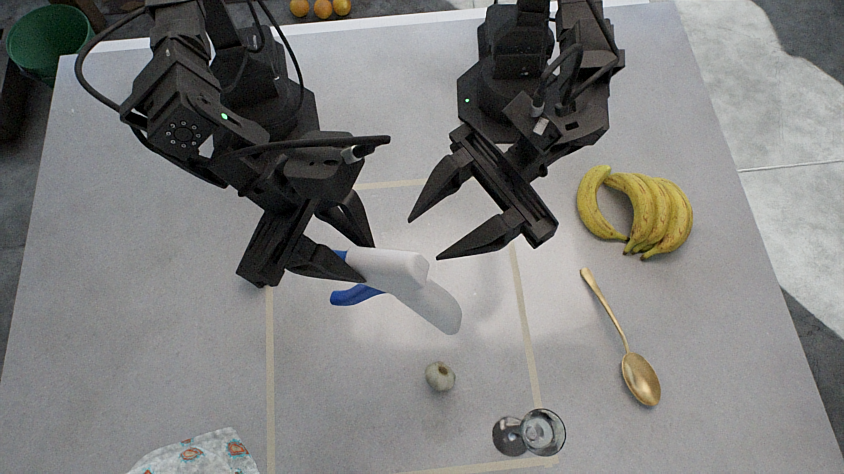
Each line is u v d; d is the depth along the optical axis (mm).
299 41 1080
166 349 854
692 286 876
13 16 2211
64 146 999
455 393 820
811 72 2029
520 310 866
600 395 815
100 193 961
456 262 899
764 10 2145
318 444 797
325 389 826
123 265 909
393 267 490
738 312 858
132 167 979
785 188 1852
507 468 780
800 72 2030
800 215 1813
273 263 427
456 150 572
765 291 870
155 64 440
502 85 931
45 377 841
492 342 848
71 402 826
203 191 958
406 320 864
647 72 1035
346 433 802
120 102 1033
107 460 794
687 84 1023
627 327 853
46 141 1004
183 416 816
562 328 854
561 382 823
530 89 926
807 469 771
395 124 1003
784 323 850
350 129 1000
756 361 829
